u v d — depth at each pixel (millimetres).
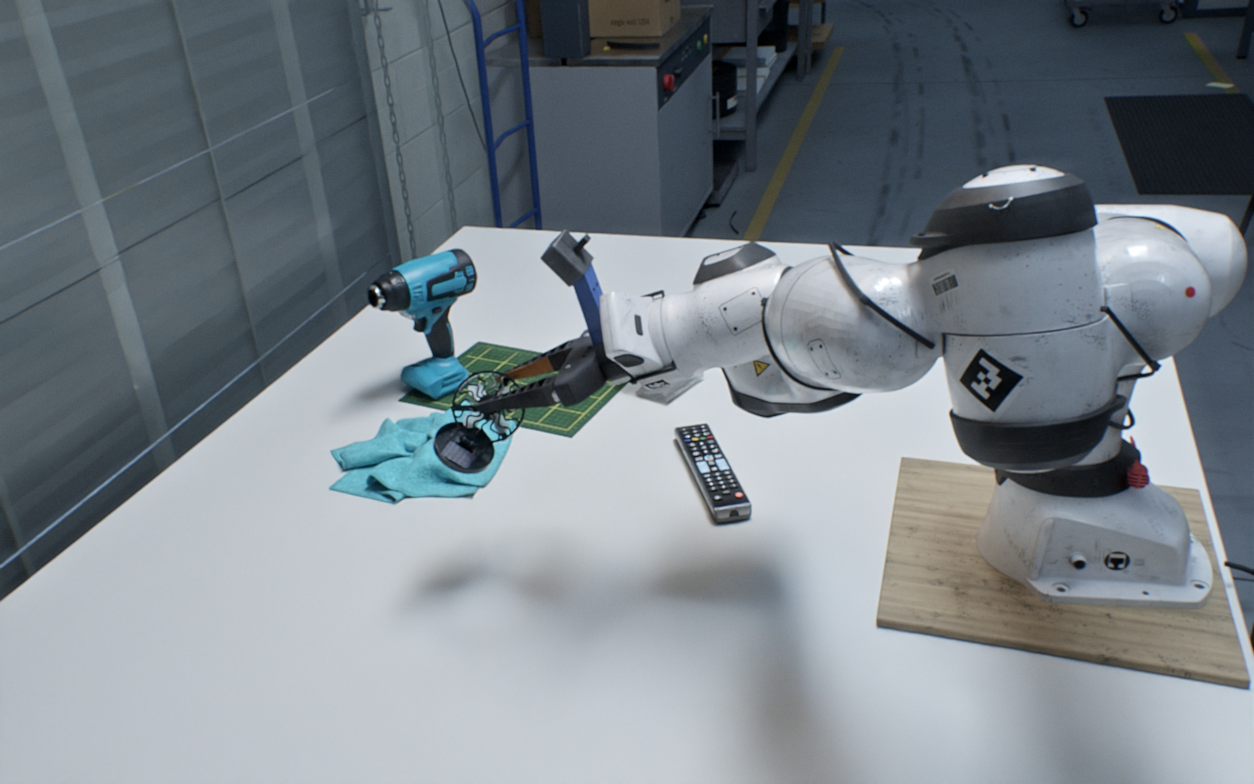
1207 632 1143
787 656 1151
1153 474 1410
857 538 1321
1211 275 1047
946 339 834
